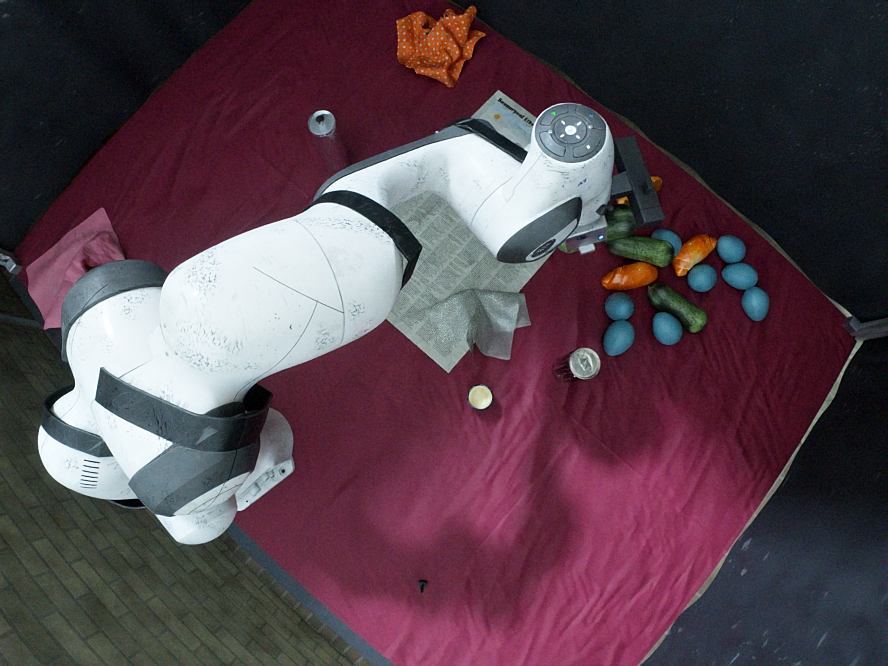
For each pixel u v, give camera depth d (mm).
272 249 315
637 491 937
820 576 660
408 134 1057
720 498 932
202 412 320
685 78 841
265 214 1031
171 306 291
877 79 557
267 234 325
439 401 968
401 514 935
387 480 945
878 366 866
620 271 963
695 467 943
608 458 948
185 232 1027
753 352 977
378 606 908
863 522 660
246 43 1103
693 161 1019
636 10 782
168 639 1138
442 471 947
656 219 581
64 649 864
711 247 966
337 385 974
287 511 937
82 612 987
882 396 812
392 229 374
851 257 856
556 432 957
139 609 1148
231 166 1050
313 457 953
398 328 990
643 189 583
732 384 967
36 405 1477
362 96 1073
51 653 831
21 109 830
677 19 743
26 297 1013
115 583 1156
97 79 928
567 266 1008
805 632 617
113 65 940
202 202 1038
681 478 940
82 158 1047
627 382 970
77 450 348
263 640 1440
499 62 1085
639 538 923
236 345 298
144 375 318
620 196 608
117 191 1046
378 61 1088
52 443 346
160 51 1021
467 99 1070
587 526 928
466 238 1018
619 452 949
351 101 1071
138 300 340
